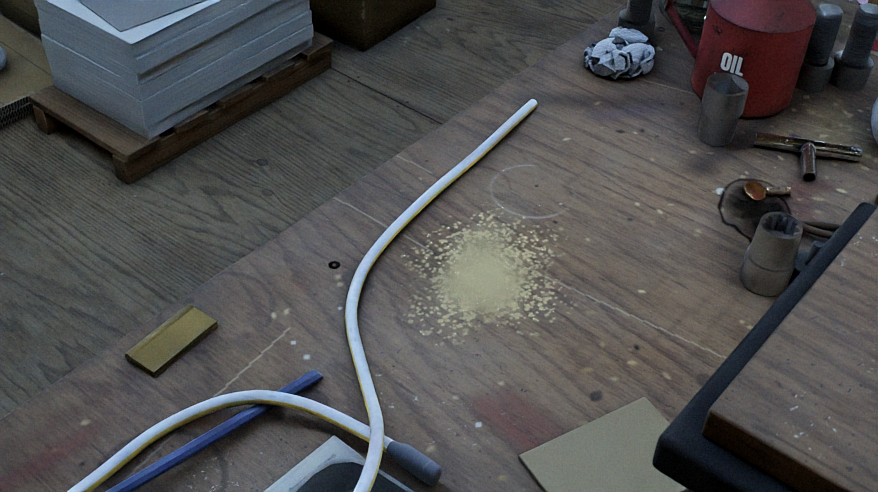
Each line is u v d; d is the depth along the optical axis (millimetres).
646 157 768
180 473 547
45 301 1896
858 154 766
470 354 617
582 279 668
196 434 566
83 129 2156
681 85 842
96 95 2171
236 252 2012
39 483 539
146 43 2017
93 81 2146
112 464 538
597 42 886
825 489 309
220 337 619
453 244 688
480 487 547
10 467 545
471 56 2572
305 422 575
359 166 2227
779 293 663
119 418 572
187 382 592
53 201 2104
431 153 761
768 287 657
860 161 774
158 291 1926
